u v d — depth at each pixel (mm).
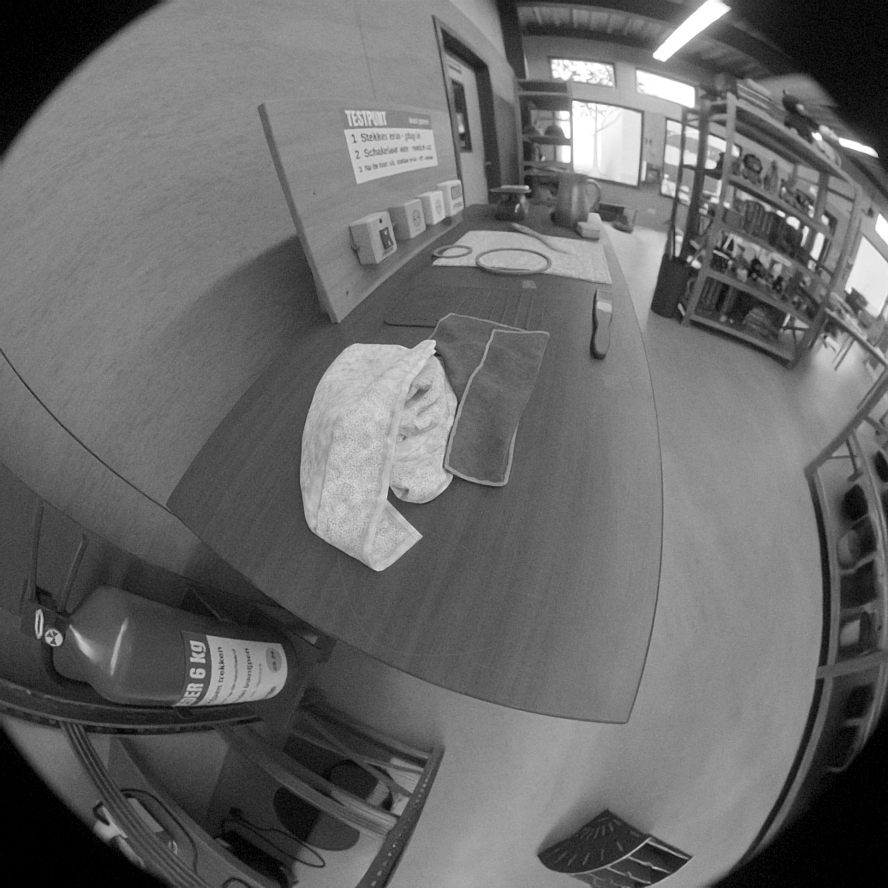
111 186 142
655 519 228
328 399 319
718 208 955
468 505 268
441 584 228
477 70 1102
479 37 754
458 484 282
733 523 912
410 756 632
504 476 276
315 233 376
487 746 636
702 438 1202
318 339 481
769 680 421
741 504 948
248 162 364
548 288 497
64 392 206
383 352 370
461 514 263
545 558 228
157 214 258
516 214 826
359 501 257
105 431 297
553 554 229
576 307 448
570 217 742
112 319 264
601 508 246
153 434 398
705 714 481
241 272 490
